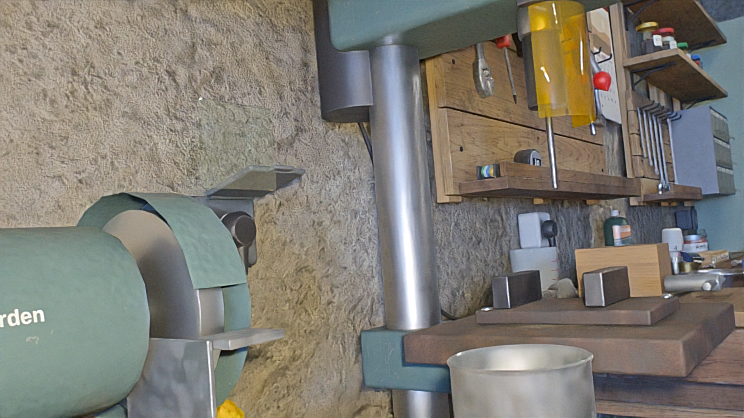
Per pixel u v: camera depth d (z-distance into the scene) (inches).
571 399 13.99
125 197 18.96
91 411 15.94
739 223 109.38
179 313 16.99
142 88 26.82
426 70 44.99
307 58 35.65
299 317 33.12
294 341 32.52
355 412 35.86
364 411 36.61
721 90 103.00
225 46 31.01
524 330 24.65
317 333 34.12
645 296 27.98
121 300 15.34
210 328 16.74
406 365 29.96
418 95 32.01
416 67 32.15
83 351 14.49
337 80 32.30
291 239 33.24
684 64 83.63
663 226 97.86
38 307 13.80
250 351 30.27
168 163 27.36
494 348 17.06
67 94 24.28
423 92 45.39
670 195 79.47
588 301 25.11
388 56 31.55
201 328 16.51
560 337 22.44
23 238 14.76
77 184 24.14
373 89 31.92
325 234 35.42
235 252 17.43
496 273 50.90
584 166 64.41
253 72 32.10
